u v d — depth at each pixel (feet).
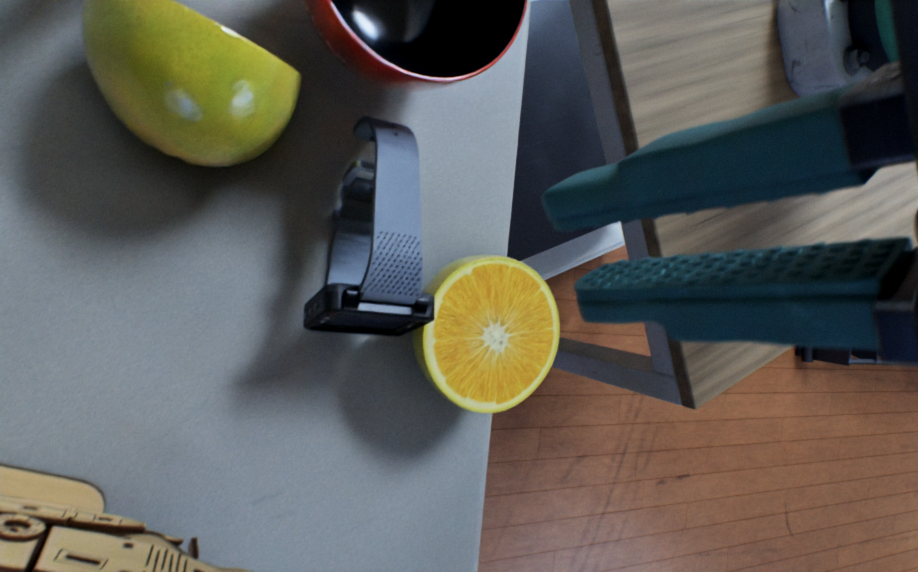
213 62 0.659
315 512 1.013
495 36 0.896
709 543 5.458
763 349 1.869
